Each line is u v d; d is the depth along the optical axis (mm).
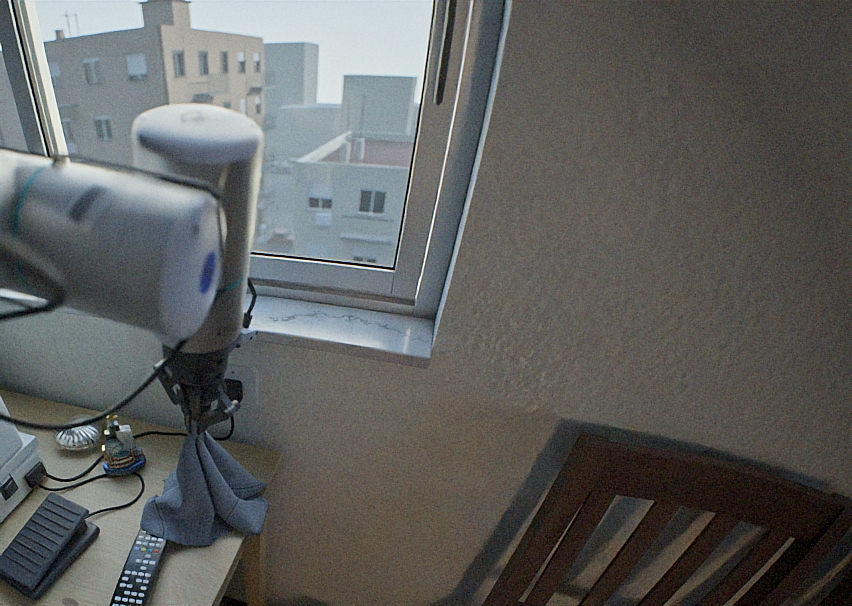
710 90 308
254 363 725
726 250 389
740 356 447
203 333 418
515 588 700
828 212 310
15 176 271
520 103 387
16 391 1017
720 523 535
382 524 874
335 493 863
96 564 638
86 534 656
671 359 485
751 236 369
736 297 412
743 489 494
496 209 460
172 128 292
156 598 596
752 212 355
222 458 656
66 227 266
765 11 230
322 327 651
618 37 317
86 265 273
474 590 908
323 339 626
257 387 750
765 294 395
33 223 269
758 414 476
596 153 389
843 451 444
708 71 298
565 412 585
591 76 348
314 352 671
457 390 626
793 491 459
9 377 991
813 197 311
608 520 671
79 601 596
